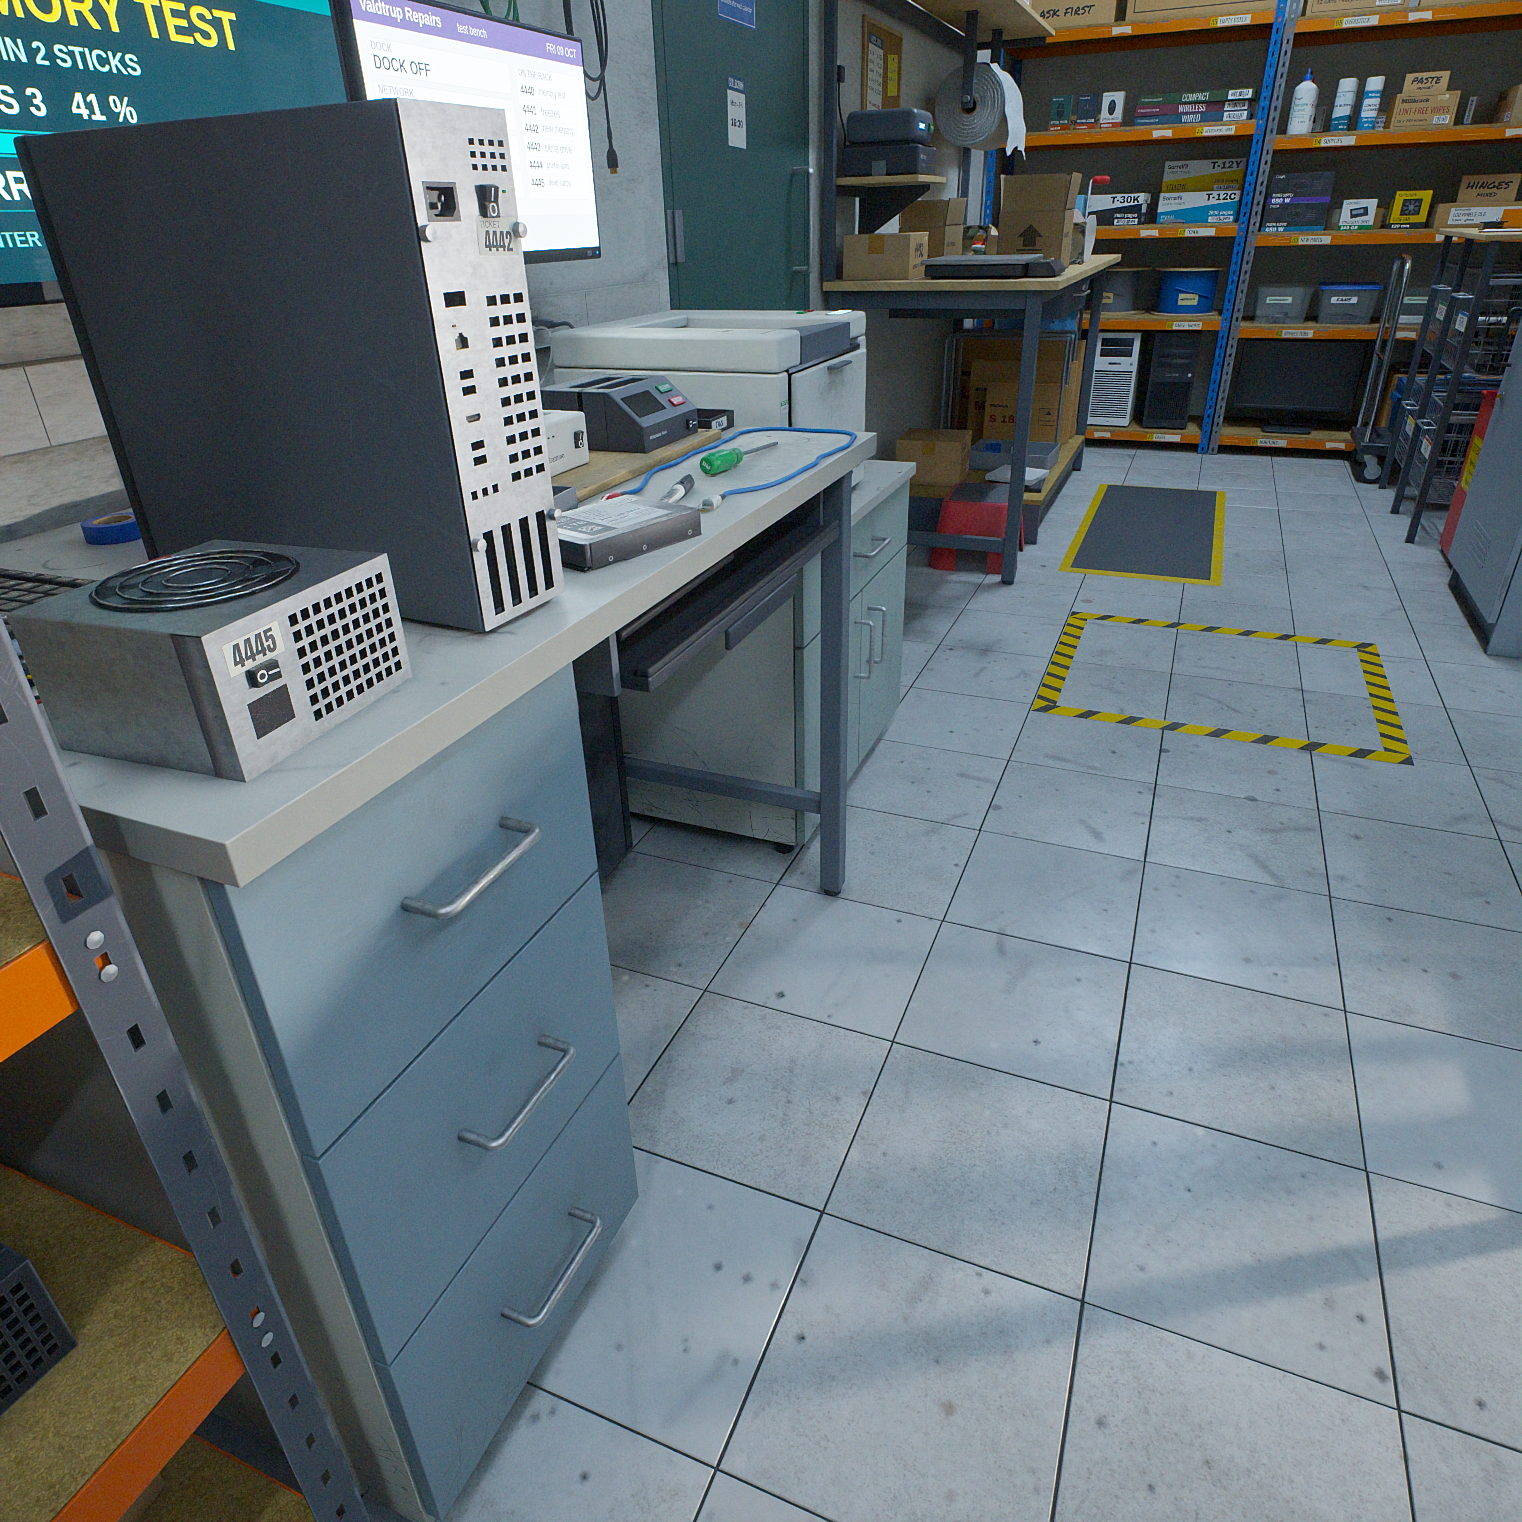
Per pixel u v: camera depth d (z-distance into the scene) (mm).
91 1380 621
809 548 1303
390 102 576
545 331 1744
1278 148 4155
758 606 1163
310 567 612
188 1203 598
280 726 569
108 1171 782
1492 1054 1380
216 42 956
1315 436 4580
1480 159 4292
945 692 2473
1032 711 2366
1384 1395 990
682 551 915
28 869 478
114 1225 718
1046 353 4276
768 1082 1371
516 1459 960
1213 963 1561
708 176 2248
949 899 1726
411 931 686
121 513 1026
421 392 658
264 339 701
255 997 576
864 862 1831
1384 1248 1129
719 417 1411
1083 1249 1138
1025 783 2069
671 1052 1425
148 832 519
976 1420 980
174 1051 571
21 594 782
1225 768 2101
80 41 846
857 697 1961
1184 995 1500
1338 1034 1421
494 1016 797
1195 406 5130
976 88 3500
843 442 1339
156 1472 612
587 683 961
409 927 683
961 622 2893
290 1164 651
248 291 688
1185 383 4701
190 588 580
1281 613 2888
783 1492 929
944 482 3686
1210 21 4059
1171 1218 1170
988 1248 1142
